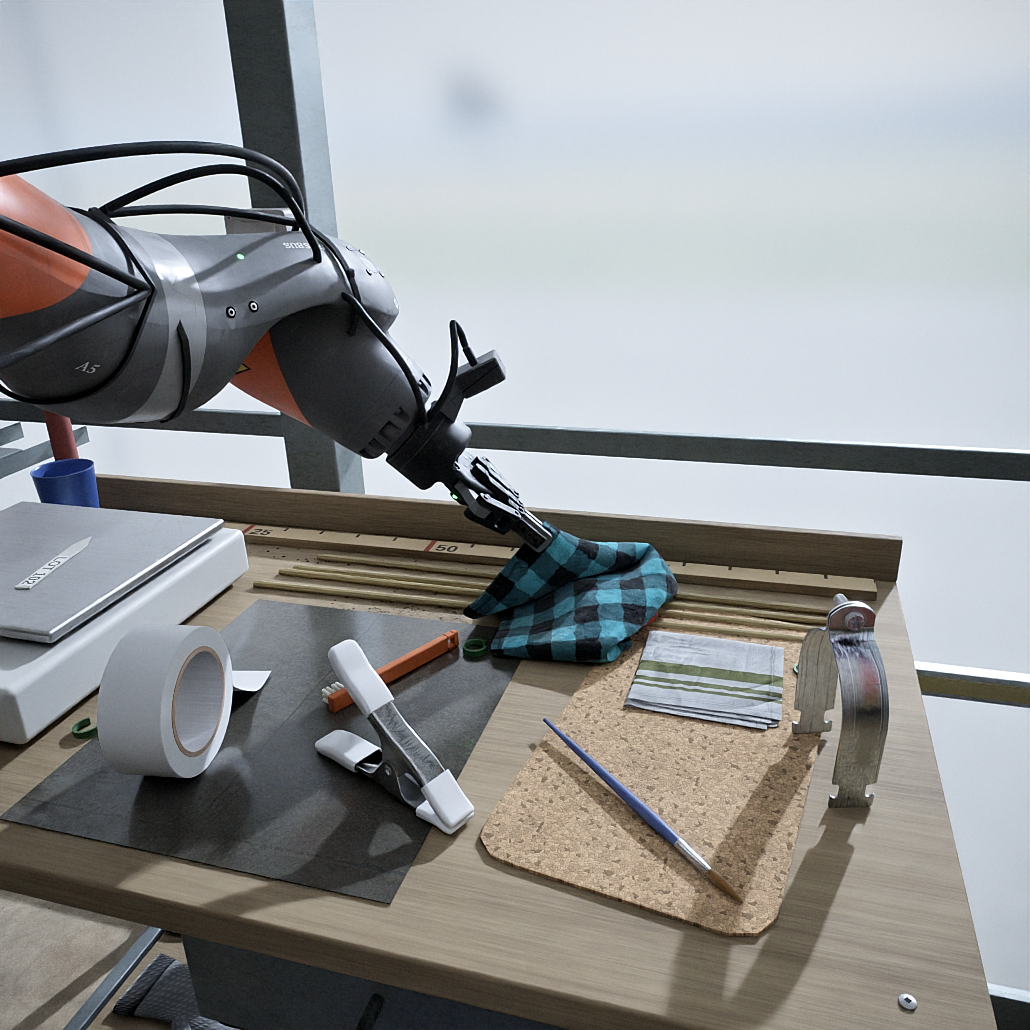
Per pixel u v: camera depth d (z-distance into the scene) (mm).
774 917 540
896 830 609
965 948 518
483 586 964
